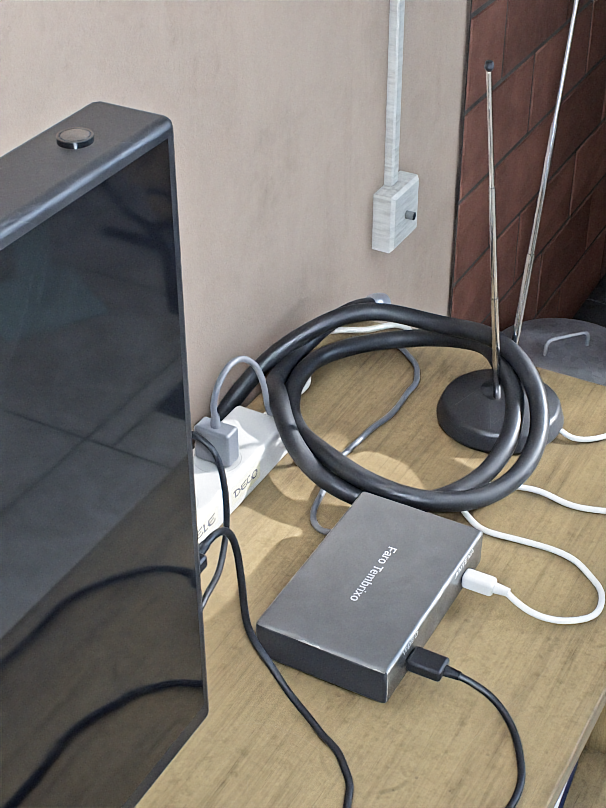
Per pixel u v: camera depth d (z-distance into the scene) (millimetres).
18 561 660
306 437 1210
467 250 1868
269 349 1314
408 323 1318
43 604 691
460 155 1763
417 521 1114
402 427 1284
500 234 1986
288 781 946
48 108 982
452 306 1882
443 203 1756
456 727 985
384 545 1090
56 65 976
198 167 1190
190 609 846
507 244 2023
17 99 948
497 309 1182
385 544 1091
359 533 1102
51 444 658
